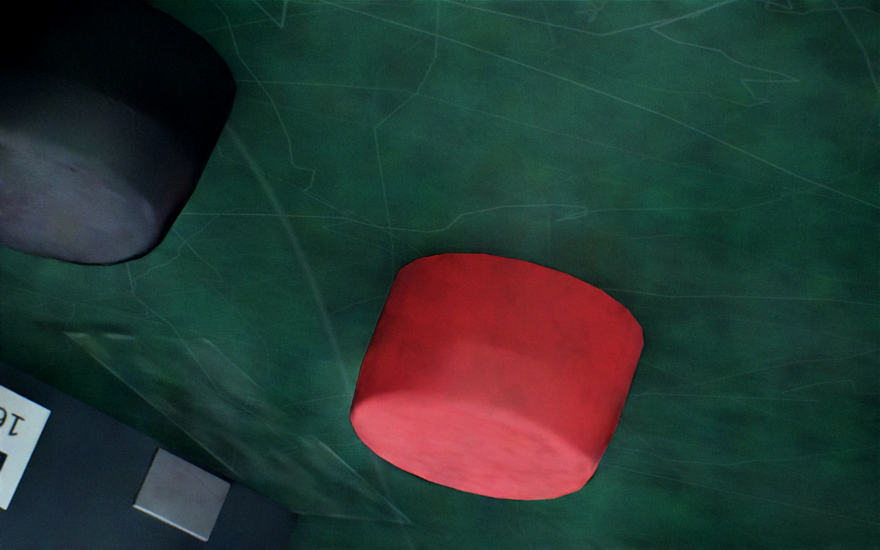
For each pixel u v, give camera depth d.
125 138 0.206
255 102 0.223
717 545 0.304
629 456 0.283
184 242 0.260
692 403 0.262
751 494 0.283
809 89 0.192
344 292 0.260
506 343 0.235
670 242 0.226
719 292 0.233
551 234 0.232
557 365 0.235
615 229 0.227
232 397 0.303
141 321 0.287
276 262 0.258
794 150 0.202
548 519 0.313
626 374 0.244
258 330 0.278
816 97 0.193
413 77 0.210
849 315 0.230
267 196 0.242
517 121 0.212
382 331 0.244
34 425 0.317
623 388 0.244
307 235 0.249
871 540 0.287
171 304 0.279
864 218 0.210
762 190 0.211
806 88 0.192
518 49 0.200
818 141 0.200
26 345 0.307
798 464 0.270
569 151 0.215
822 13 0.181
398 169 0.228
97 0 0.209
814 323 0.234
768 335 0.239
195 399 0.308
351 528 0.342
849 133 0.197
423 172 0.227
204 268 0.265
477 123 0.215
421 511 0.325
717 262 0.227
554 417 0.234
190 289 0.272
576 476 0.241
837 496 0.276
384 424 0.242
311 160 0.231
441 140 0.220
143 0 0.210
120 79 0.207
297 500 0.337
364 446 0.307
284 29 0.208
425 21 0.200
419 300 0.241
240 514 0.336
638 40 0.193
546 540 0.322
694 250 0.226
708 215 0.218
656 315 0.243
